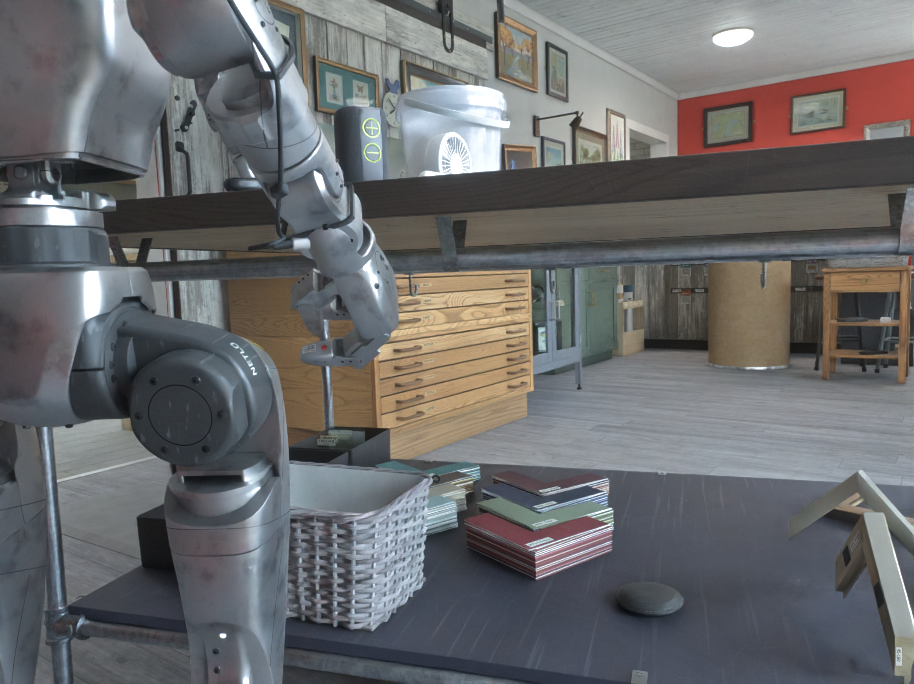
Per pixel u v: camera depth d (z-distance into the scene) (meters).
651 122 7.645
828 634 0.943
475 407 3.238
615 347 5.880
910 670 0.826
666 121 8.023
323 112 3.669
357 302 0.628
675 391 4.278
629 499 1.513
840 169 0.668
